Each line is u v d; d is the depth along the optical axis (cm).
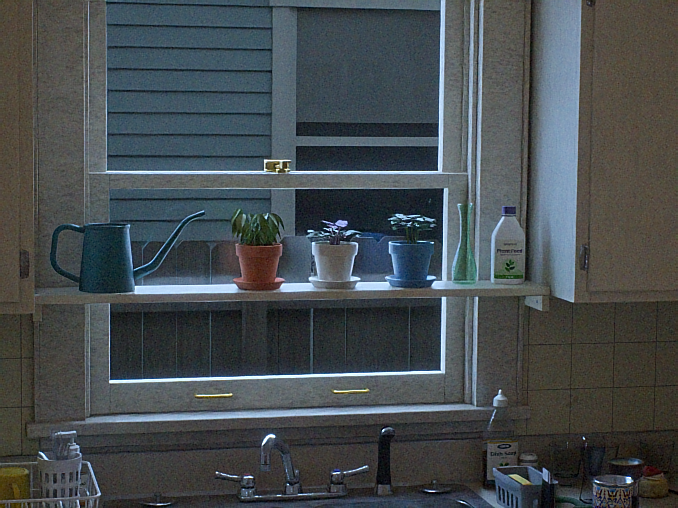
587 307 375.2
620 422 379.9
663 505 351.1
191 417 353.3
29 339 345.5
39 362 345.2
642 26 338.2
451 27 371.3
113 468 351.1
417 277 351.1
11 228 311.4
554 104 351.7
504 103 364.4
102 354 354.2
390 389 370.6
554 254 352.6
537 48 361.7
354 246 347.5
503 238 357.3
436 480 360.3
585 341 375.9
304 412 360.4
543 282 359.5
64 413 347.5
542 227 359.8
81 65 341.4
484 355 368.9
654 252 343.6
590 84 337.9
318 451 361.7
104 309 353.4
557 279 351.0
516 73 364.4
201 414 356.8
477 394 369.4
